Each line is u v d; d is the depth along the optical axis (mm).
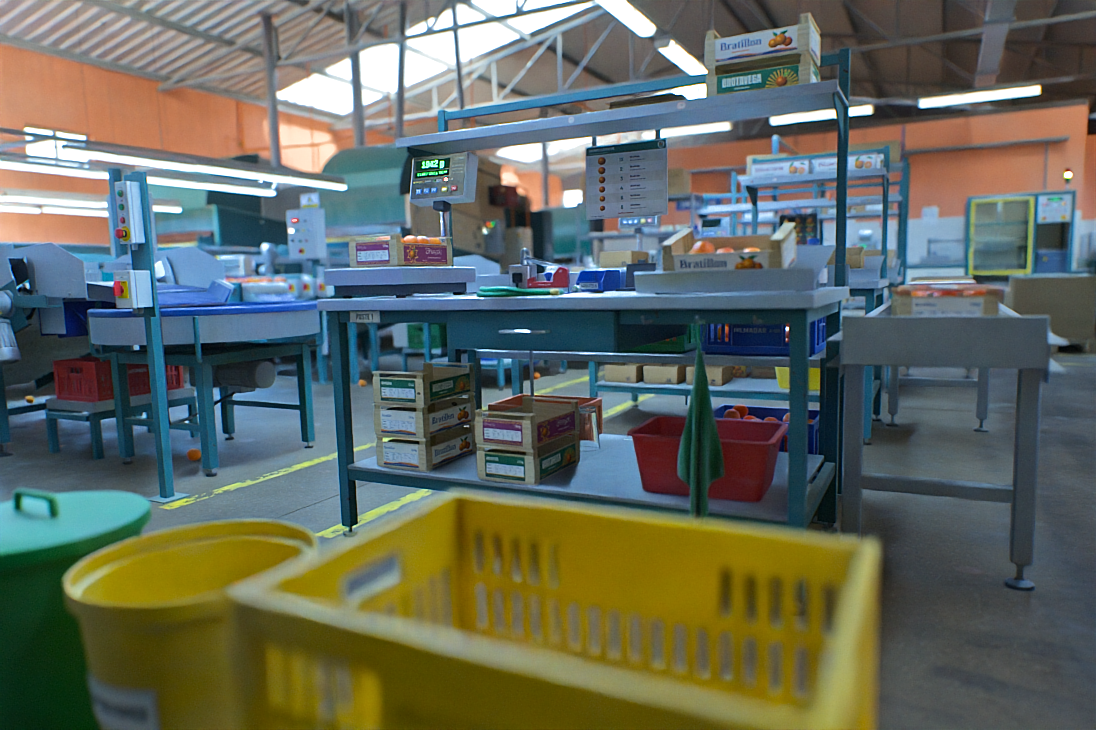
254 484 3254
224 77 12873
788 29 2142
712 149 12600
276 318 3467
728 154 12490
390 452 2441
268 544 1375
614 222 13547
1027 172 10635
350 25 12570
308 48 13625
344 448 2506
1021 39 15233
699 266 1903
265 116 15878
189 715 1084
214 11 11737
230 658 1096
